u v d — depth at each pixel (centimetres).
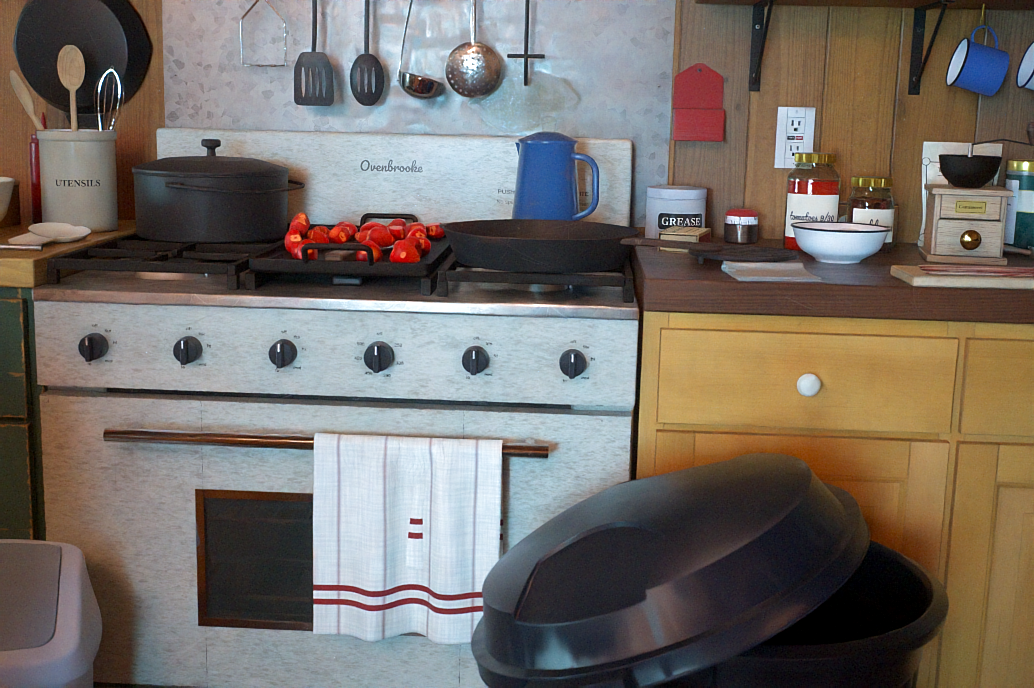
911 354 191.9
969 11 243.3
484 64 243.2
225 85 253.6
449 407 196.4
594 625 143.4
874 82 246.7
